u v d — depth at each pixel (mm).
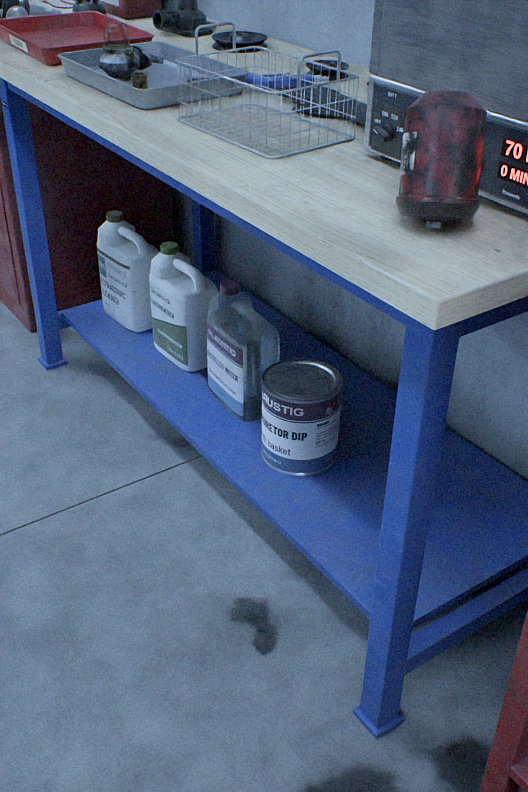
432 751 1464
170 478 2066
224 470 1823
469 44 1104
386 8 1205
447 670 1604
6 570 1806
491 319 1108
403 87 1225
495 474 1821
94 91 1652
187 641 1654
